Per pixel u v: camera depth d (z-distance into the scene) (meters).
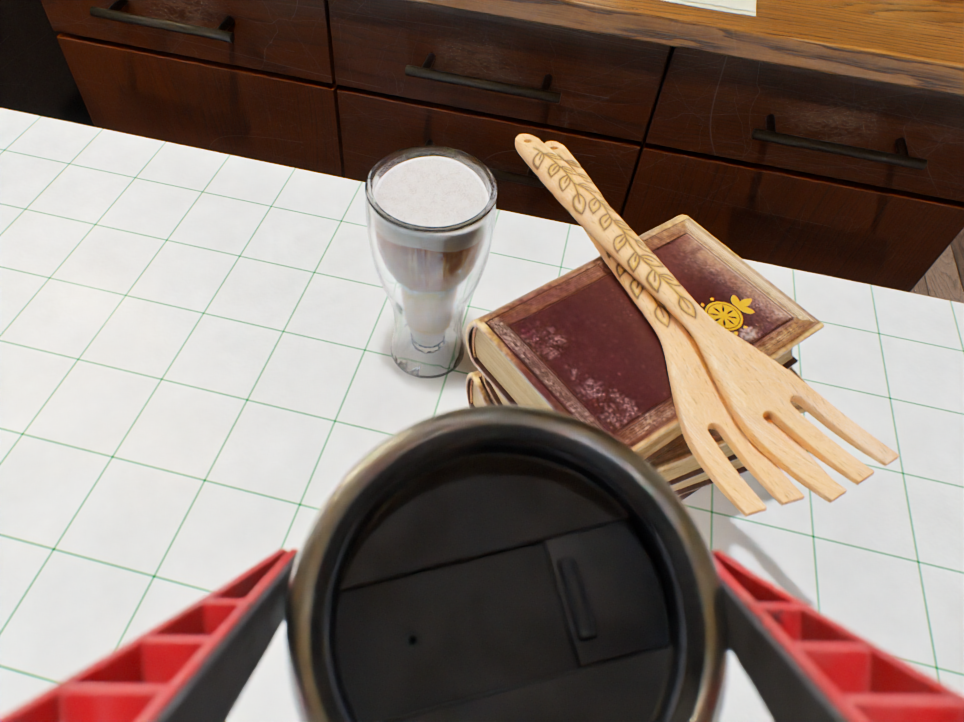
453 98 0.854
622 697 0.135
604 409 0.377
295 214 0.693
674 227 0.471
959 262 1.756
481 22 0.773
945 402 0.593
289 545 0.485
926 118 0.739
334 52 0.845
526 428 0.142
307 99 0.907
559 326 0.411
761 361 0.383
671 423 0.374
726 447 0.448
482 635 0.141
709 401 0.376
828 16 0.730
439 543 0.147
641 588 0.143
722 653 0.123
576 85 0.803
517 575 0.146
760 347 0.410
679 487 0.480
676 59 0.753
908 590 0.490
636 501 0.140
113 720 0.093
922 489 0.540
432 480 0.153
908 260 0.878
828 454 0.348
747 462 0.353
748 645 0.115
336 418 0.551
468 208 0.461
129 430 0.534
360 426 0.547
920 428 0.575
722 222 0.900
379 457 0.138
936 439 0.569
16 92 1.047
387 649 0.140
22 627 0.443
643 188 0.889
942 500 0.535
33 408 0.541
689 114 0.798
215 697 0.103
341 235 0.678
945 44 0.706
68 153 0.731
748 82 0.754
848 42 0.698
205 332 0.596
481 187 0.474
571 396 0.381
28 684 0.424
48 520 0.487
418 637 0.141
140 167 0.724
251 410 0.551
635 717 0.133
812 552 0.503
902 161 0.736
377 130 0.918
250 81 0.907
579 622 0.138
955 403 0.593
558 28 0.758
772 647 0.105
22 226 0.662
